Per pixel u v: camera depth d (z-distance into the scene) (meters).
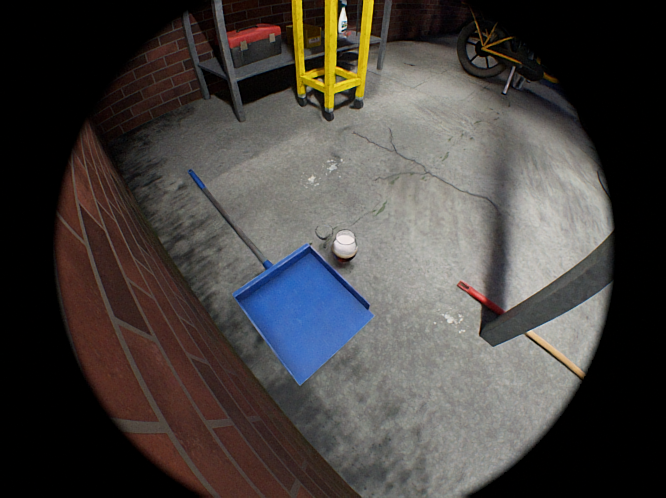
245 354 0.738
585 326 0.794
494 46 1.821
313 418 0.647
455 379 0.710
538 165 1.360
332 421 0.645
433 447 0.607
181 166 1.244
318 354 0.737
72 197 0.265
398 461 0.588
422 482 0.555
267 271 0.841
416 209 1.103
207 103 1.661
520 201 1.165
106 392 0.119
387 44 2.627
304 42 1.610
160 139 1.398
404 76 2.022
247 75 1.343
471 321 0.815
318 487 0.343
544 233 1.051
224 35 1.090
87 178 0.406
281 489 0.230
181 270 0.896
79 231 0.236
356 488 0.550
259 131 1.436
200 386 0.278
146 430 0.129
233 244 0.969
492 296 0.869
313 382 0.702
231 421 0.278
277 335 0.766
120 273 0.292
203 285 0.863
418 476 0.566
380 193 1.155
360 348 0.760
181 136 1.412
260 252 0.922
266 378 0.702
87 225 0.275
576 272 0.448
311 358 0.730
